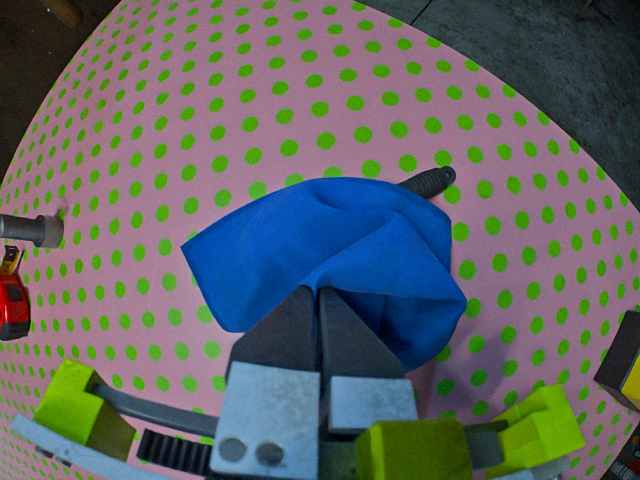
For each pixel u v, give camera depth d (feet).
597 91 3.191
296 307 0.357
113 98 0.668
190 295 0.598
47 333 0.626
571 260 0.538
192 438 0.570
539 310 0.537
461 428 0.167
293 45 0.632
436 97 0.594
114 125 0.657
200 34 0.661
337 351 0.289
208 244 0.598
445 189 0.576
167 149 0.633
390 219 0.514
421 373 0.548
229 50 0.646
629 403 0.405
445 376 0.543
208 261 0.592
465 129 0.583
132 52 0.681
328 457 0.177
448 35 3.445
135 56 0.677
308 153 0.604
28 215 0.668
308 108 0.613
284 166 0.605
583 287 0.529
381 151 0.592
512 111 0.578
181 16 0.678
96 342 0.609
